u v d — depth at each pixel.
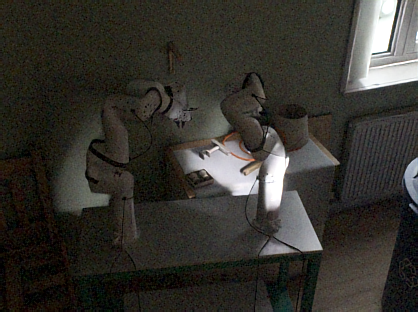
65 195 2.688
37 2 2.125
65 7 2.173
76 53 2.297
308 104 2.912
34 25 2.170
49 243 2.761
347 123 3.095
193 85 2.591
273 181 2.006
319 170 2.535
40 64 2.269
